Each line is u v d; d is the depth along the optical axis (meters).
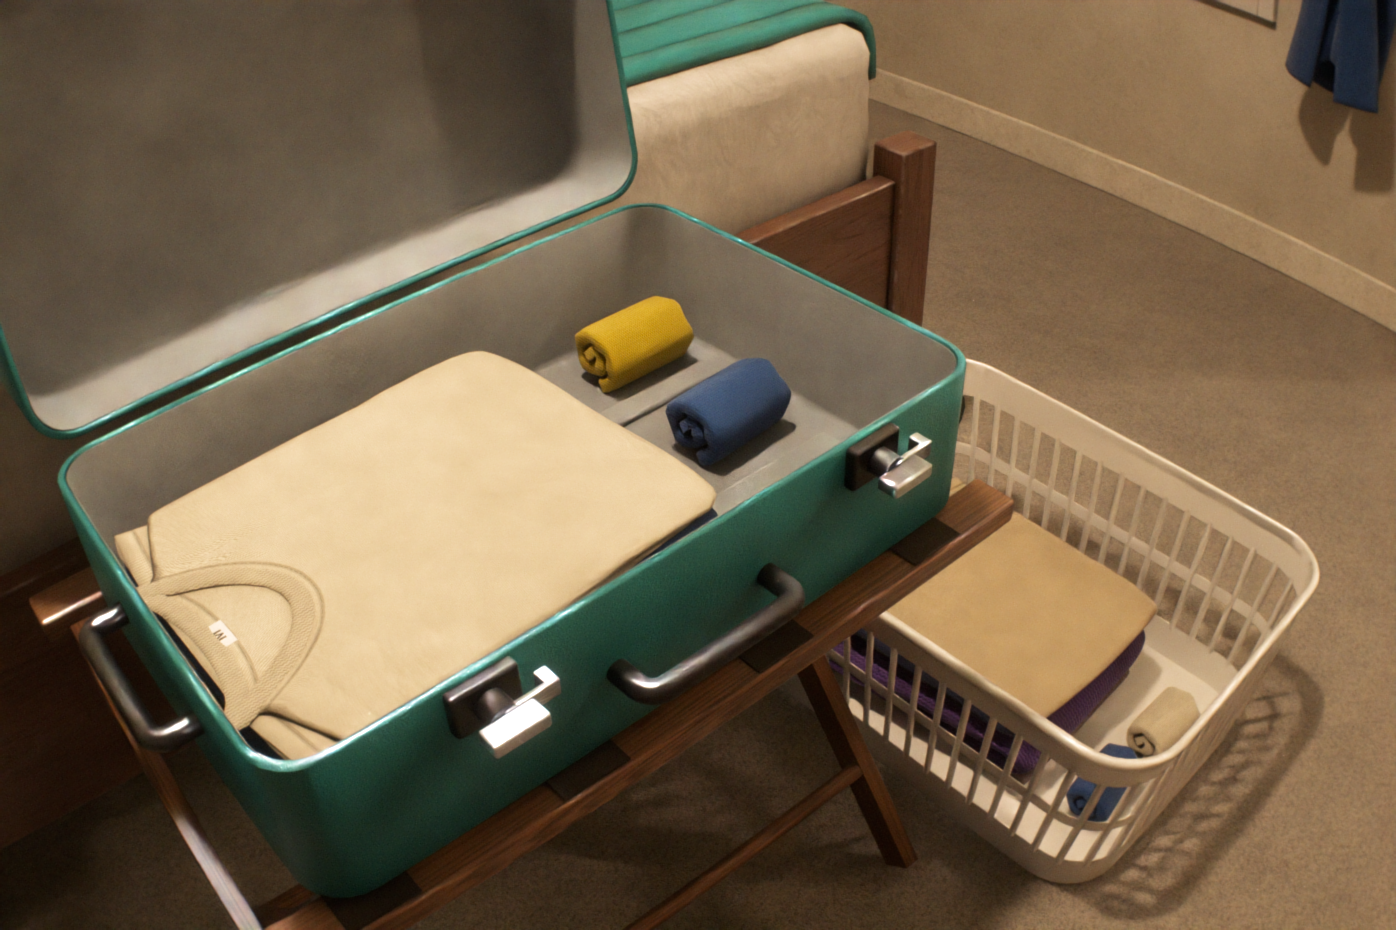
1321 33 1.741
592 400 1.027
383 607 0.743
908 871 1.231
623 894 1.226
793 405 1.011
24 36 0.762
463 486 0.835
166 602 0.753
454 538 0.792
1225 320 2.062
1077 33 2.348
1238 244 2.256
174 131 0.869
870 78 1.457
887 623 1.179
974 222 2.359
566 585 0.746
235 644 0.728
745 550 0.751
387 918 0.659
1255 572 1.553
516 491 0.828
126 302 0.889
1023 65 2.498
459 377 0.923
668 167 1.264
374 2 0.940
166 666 0.683
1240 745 1.325
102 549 0.717
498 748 0.611
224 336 0.903
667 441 0.979
